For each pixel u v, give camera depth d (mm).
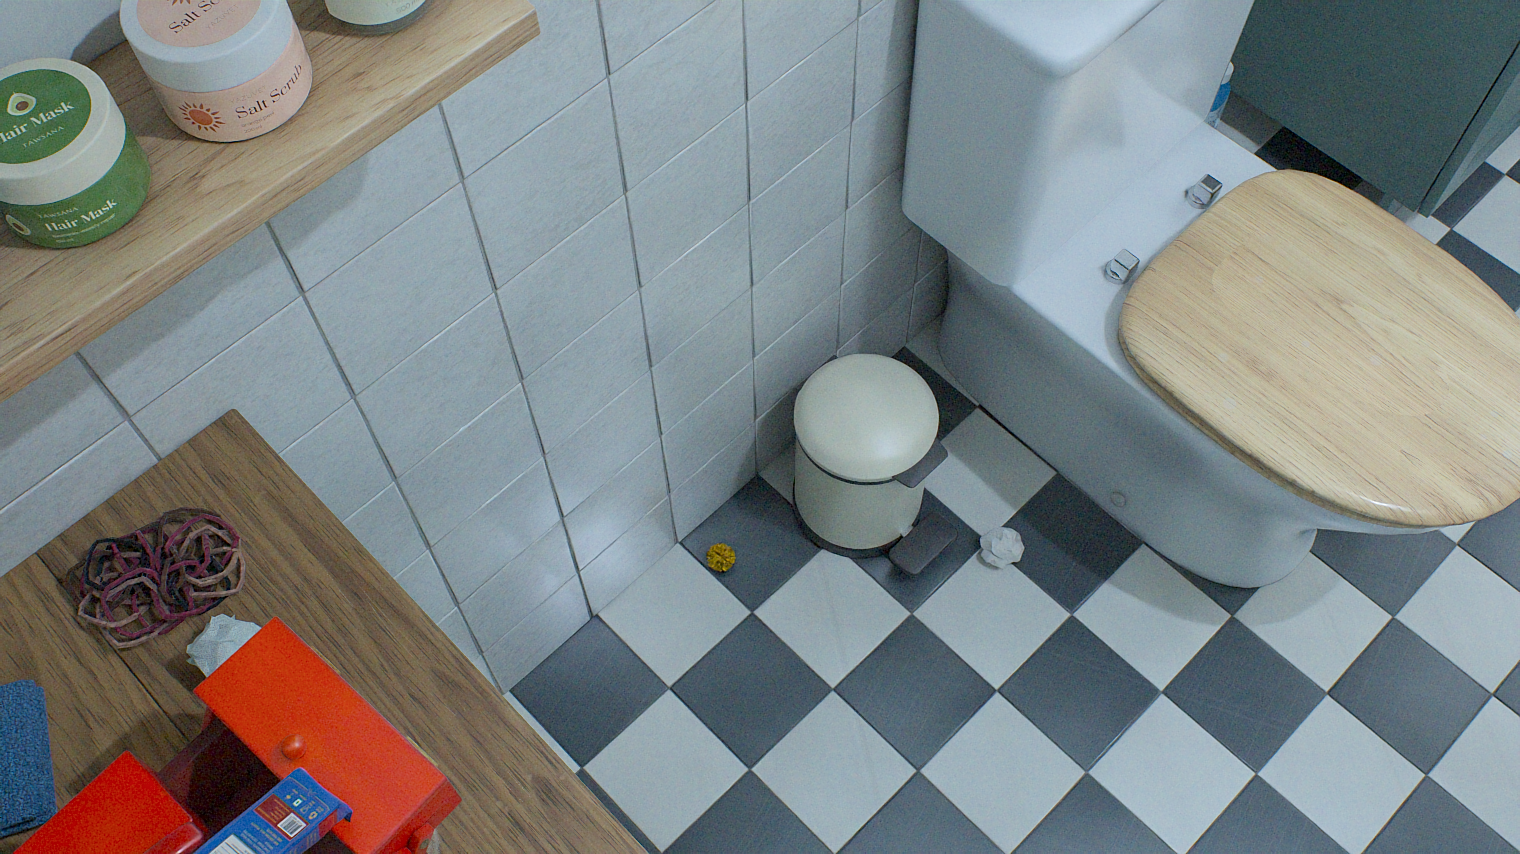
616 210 1352
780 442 2049
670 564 2001
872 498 1849
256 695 835
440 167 1130
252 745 821
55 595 1056
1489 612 1957
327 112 829
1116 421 1839
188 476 1102
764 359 1821
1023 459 2074
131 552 1063
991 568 1994
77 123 748
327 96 835
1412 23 1957
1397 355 1617
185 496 1094
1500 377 1603
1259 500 1667
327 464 1278
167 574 1064
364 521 1384
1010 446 2084
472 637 1731
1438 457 1556
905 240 1904
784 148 1508
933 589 1980
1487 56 1905
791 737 1883
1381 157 2143
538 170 1224
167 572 1043
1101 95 1497
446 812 842
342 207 1078
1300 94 2181
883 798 1844
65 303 768
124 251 784
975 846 1814
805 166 1568
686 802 1844
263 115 808
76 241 779
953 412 2112
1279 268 1674
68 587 1044
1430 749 1868
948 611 1964
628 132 1284
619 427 1649
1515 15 1838
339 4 835
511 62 1110
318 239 1081
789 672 1925
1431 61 1973
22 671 1029
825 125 1540
